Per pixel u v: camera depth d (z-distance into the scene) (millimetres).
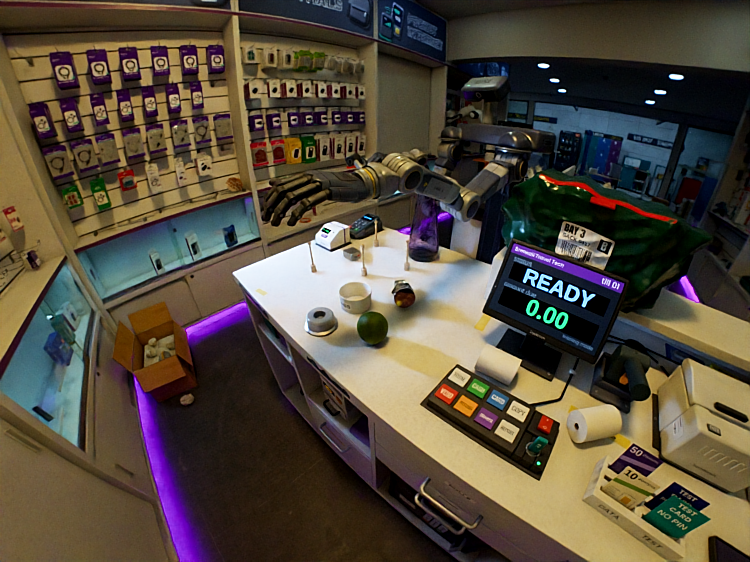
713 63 985
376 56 1916
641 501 206
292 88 1624
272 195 370
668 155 6352
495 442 353
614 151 7417
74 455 434
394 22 1877
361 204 2588
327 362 544
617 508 218
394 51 2128
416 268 886
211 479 877
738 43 826
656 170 6864
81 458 450
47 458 359
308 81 1819
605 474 263
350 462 883
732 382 259
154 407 1147
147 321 1321
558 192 460
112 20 750
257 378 1418
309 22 1405
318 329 609
